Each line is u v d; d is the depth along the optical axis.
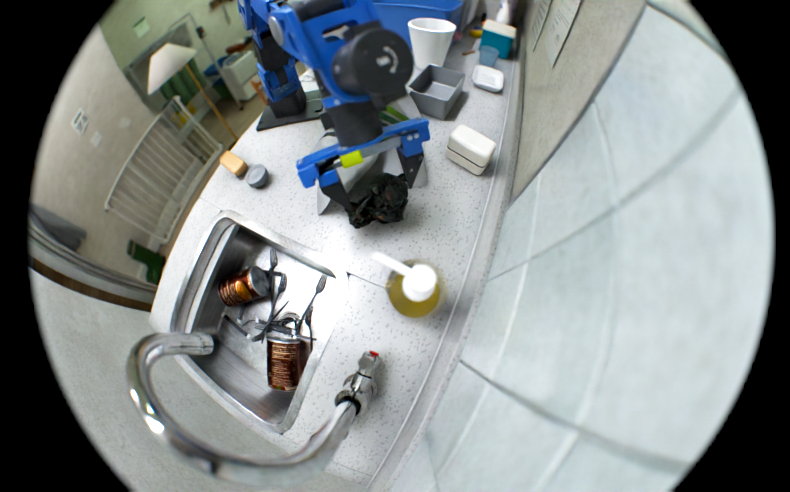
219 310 0.474
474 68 0.584
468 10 0.624
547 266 0.138
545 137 0.232
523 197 0.240
